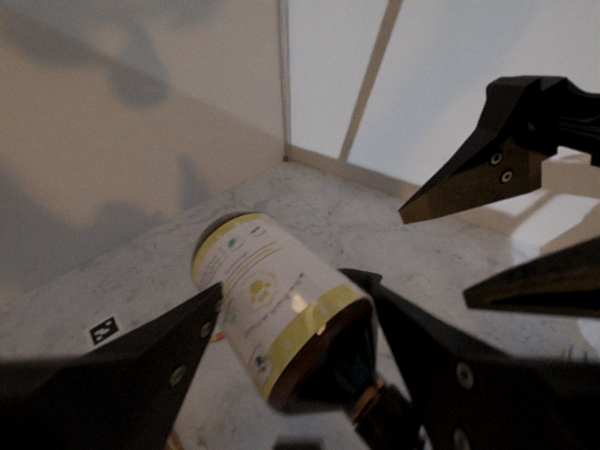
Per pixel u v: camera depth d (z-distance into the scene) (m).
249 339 0.112
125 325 0.477
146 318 0.488
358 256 0.614
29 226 0.492
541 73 0.475
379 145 0.770
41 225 0.506
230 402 0.378
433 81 0.595
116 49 0.482
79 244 0.577
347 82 0.730
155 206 0.685
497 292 0.075
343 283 0.123
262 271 0.124
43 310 0.502
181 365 0.087
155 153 0.625
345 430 0.351
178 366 0.085
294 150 1.017
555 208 0.570
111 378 0.059
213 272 0.137
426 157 0.698
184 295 0.529
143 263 0.601
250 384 0.397
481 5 0.479
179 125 0.643
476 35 0.506
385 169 0.799
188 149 0.691
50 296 0.529
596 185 0.506
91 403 0.054
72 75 0.450
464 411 0.065
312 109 0.858
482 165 0.119
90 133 0.506
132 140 0.573
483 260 0.600
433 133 0.655
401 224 0.710
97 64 0.470
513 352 0.431
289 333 0.102
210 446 0.338
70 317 0.490
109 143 0.540
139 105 0.554
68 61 0.438
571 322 0.473
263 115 0.853
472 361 0.062
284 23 0.739
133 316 0.491
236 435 0.347
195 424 0.357
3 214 0.455
